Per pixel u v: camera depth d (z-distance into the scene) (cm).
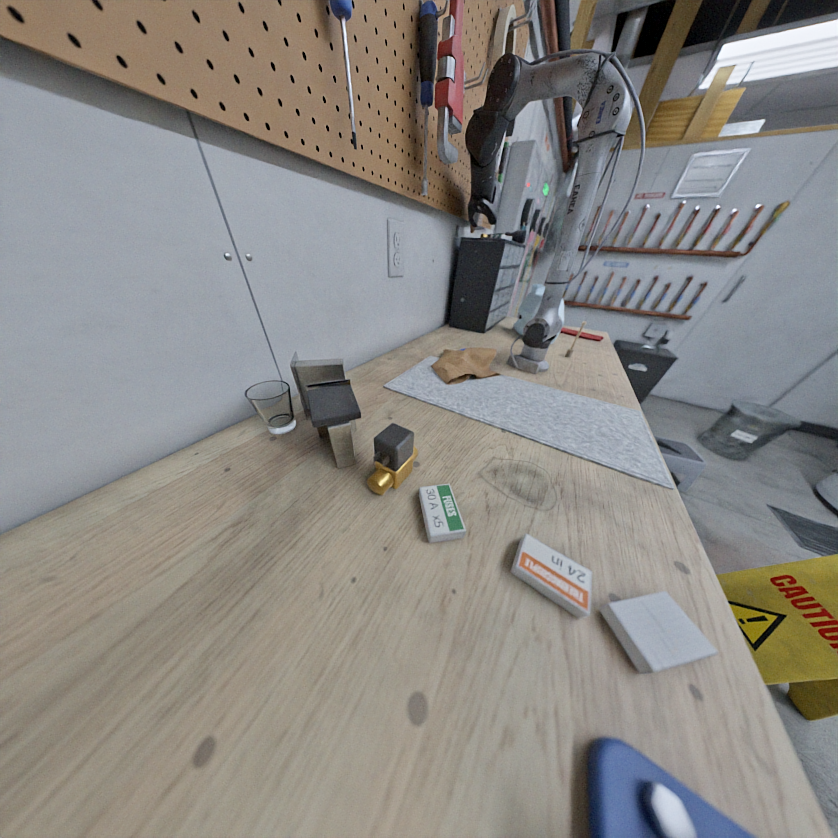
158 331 27.1
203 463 30.8
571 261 49.8
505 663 17.1
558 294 53.3
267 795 12.5
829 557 61.7
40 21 15.8
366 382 52.0
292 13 26.0
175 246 26.0
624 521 27.1
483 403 46.5
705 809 12.1
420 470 31.8
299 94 29.0
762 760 14.2
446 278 85.6
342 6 27.2
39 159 18.3
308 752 13.6
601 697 16.0
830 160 145.9
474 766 13.5
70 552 21.4
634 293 210.5
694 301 197.2
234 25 22.8
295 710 14.8
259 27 24.3
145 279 25.0
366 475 30.6
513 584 21.2
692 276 192.5
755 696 16.4
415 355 67.3
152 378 28.1
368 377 54.1
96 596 18.9
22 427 21.7
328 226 40.3
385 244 53.4
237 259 31.1
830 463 174.4
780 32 134.0
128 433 27.9
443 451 35.1
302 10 26.6
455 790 12.9
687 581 22.2
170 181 24.1
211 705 14.8
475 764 13.6
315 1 27.3
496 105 46.1
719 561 110.8
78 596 18.9
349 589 20.3
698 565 23.5
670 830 11.2
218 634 17.5
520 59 43.3
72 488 25.7
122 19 18.1
